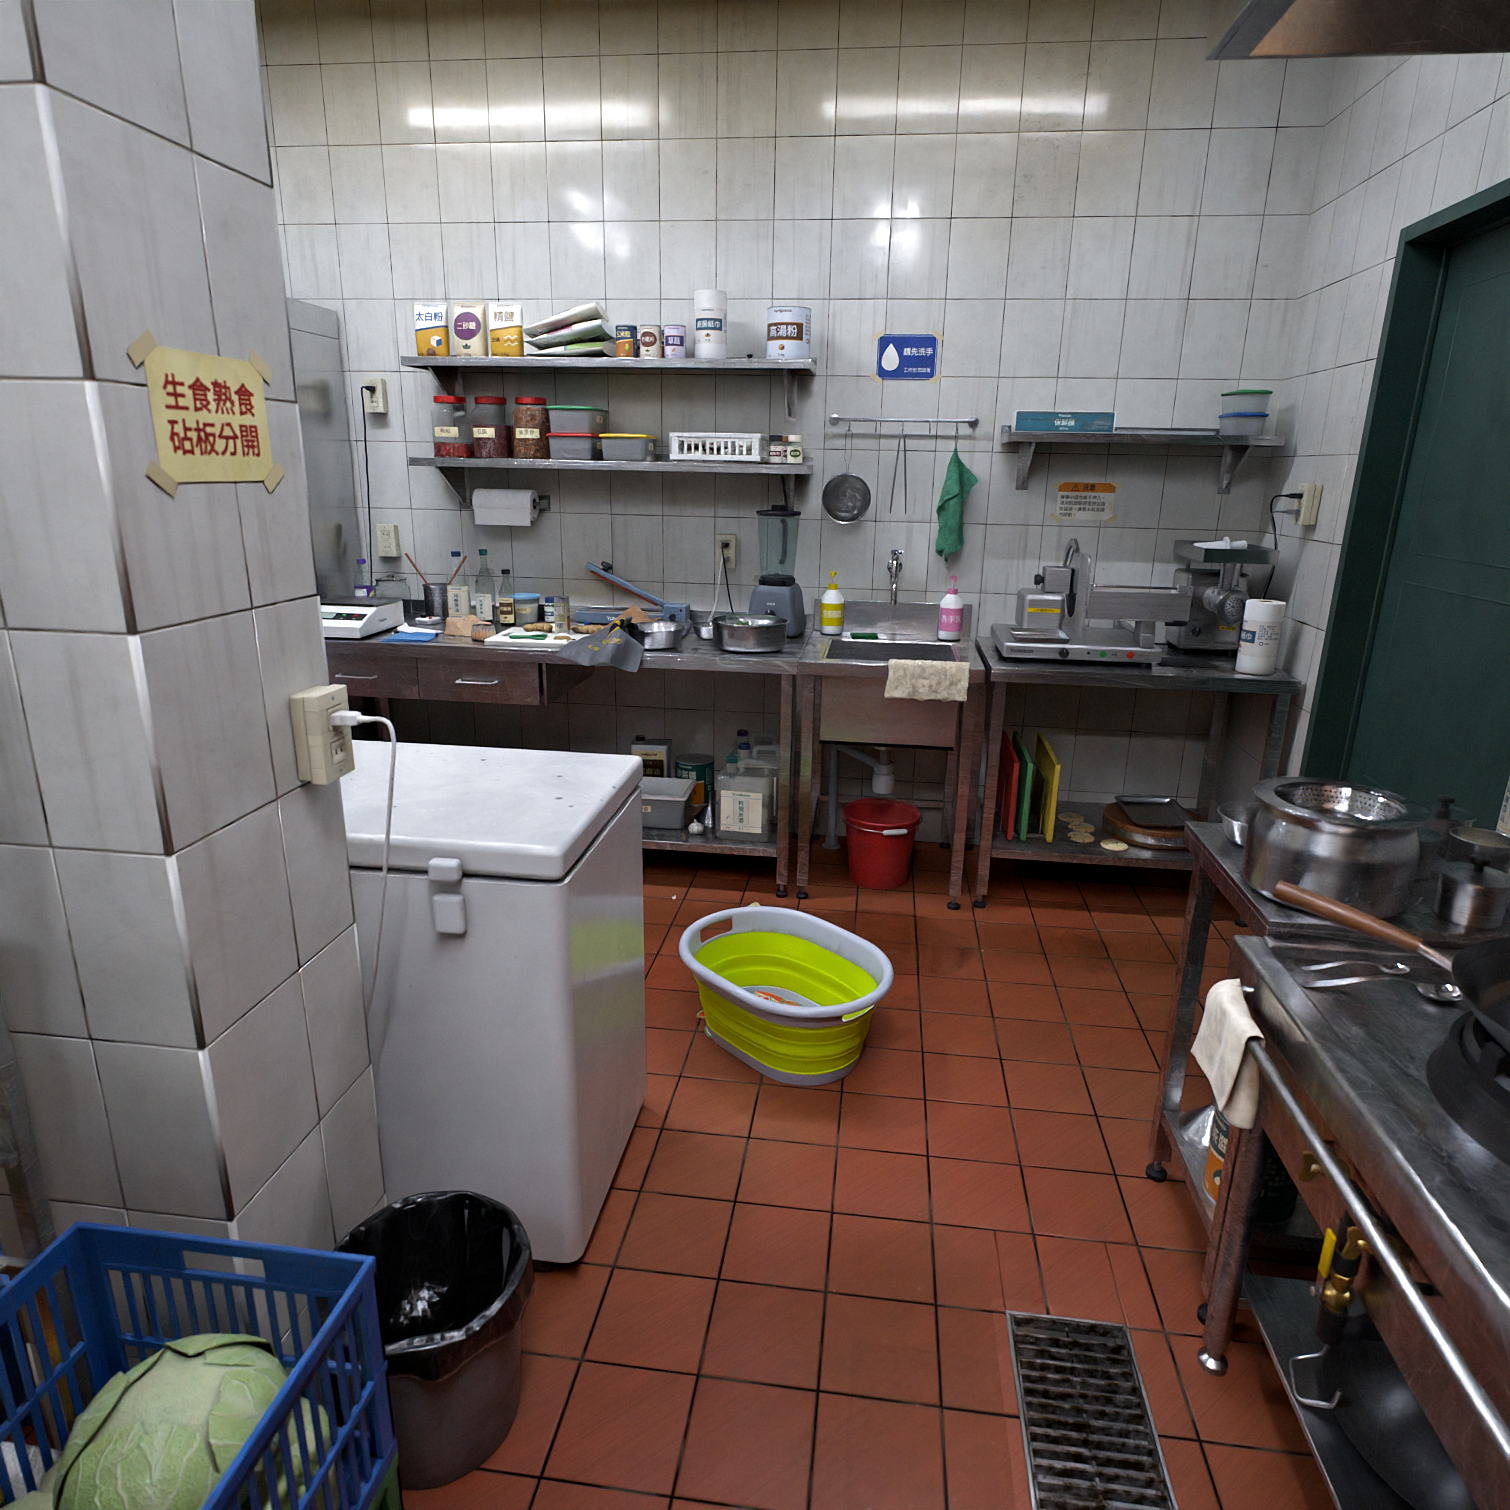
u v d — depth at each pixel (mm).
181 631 1092
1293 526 3149
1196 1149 1896
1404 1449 1266
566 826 1630
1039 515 3521
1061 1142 2179
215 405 1124
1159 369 3338
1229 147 3131
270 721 1260
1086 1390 1611
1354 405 2777
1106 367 3357
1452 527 2451
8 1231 1293
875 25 3160
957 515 3452
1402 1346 1069
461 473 3713
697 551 3715
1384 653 2748
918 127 3225
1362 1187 1171
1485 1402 781
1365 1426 1312
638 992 2112
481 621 3461
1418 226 2472
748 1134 2187
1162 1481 1449
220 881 1180
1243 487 3409
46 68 883
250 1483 882
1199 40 3061
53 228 913
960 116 3201
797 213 3344
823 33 3184
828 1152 2131
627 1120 2076
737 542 3686
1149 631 3090
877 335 3418
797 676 3742
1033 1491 1430
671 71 3271
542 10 3268
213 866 1166
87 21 923
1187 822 1884
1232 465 3327
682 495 3663
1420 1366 1033
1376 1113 1061
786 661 3131
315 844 1378
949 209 3282
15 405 967
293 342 3362
